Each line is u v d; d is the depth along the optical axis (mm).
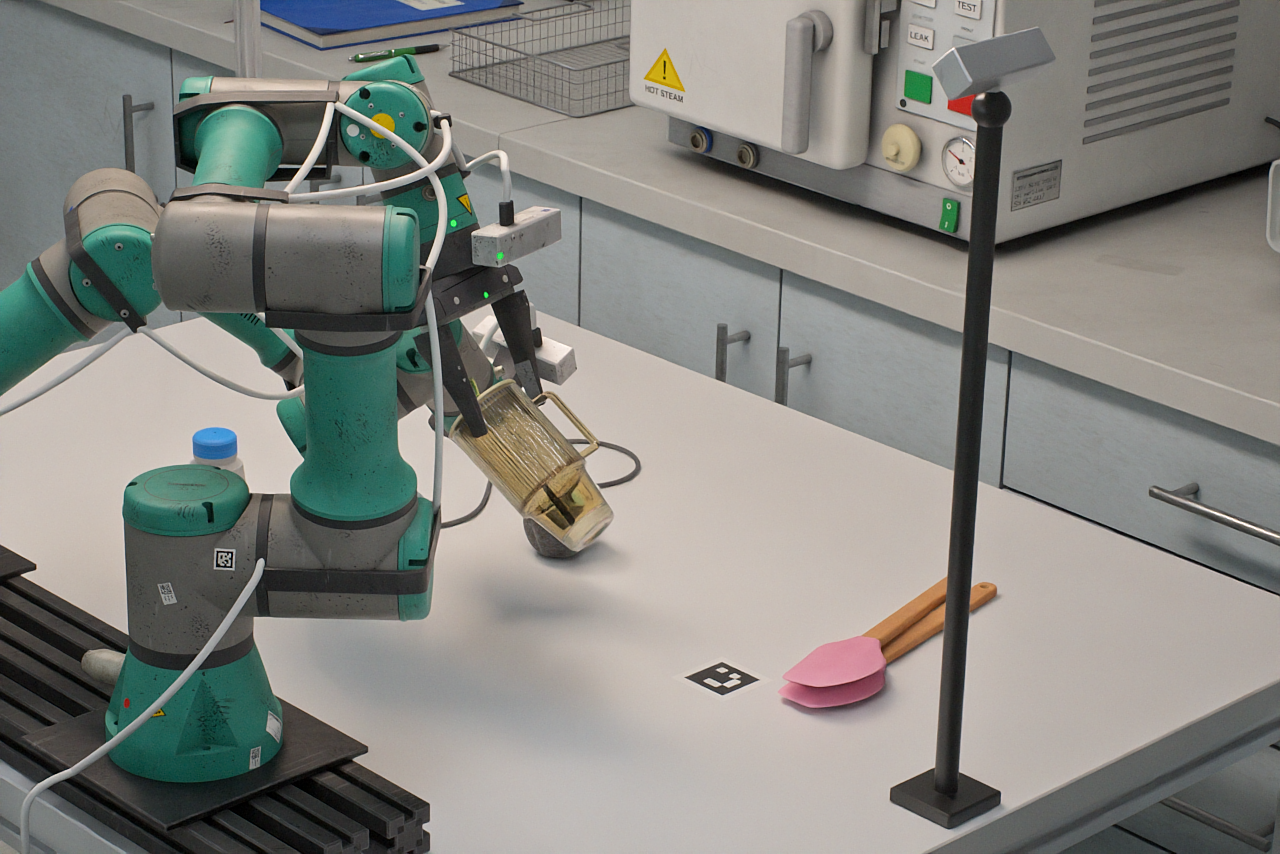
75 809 2318
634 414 3076
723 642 2603
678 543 2789
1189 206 3387
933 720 2481
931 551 2785
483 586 2695
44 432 2998
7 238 4504
